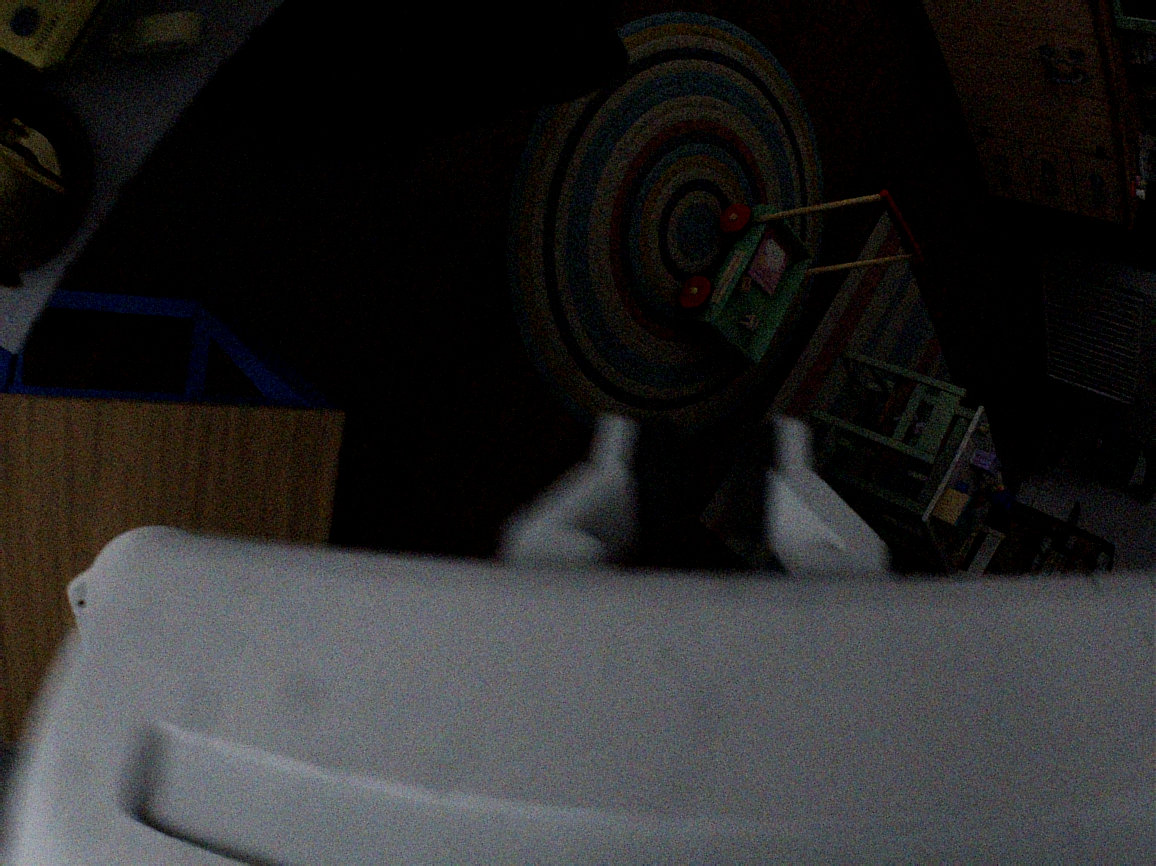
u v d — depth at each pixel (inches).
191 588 4.35
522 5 26.41
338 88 40.63
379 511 68.65
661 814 3.03
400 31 29.23
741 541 106.45
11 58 12.59
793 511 5.01
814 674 3.48
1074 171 99.39
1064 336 160.10
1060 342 171.11
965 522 105.47
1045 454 192.68
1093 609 3.41
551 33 27.43
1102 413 173.74
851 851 2.82
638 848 3.00
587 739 3.38
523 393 74.62
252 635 4.03
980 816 2.72
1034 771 2.81
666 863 2.92
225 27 17.94
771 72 81.29
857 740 3.16
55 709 3.62
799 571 4.42
